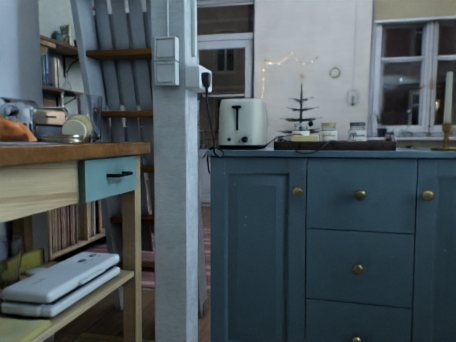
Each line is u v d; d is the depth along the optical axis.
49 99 3.516
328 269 1.546
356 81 5.067
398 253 1.488
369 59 5.016
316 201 1.534
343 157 1.520
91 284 1.228
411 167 1.455
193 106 1.504
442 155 1.420
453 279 1.457
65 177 1.065
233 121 1.636
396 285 1.498
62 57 3.675
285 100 5.267
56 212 2.963
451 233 1.446
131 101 2.045
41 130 1.490
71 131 1.210
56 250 2.966
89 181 1.135
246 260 1.613
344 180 1.507
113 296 2.480
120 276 1.383
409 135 5.157
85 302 1.172
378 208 1.490
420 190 1.455
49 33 3.504
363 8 4.986
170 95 1.445
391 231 1.487
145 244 2.272
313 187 1.533
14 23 1.554
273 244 1.584
